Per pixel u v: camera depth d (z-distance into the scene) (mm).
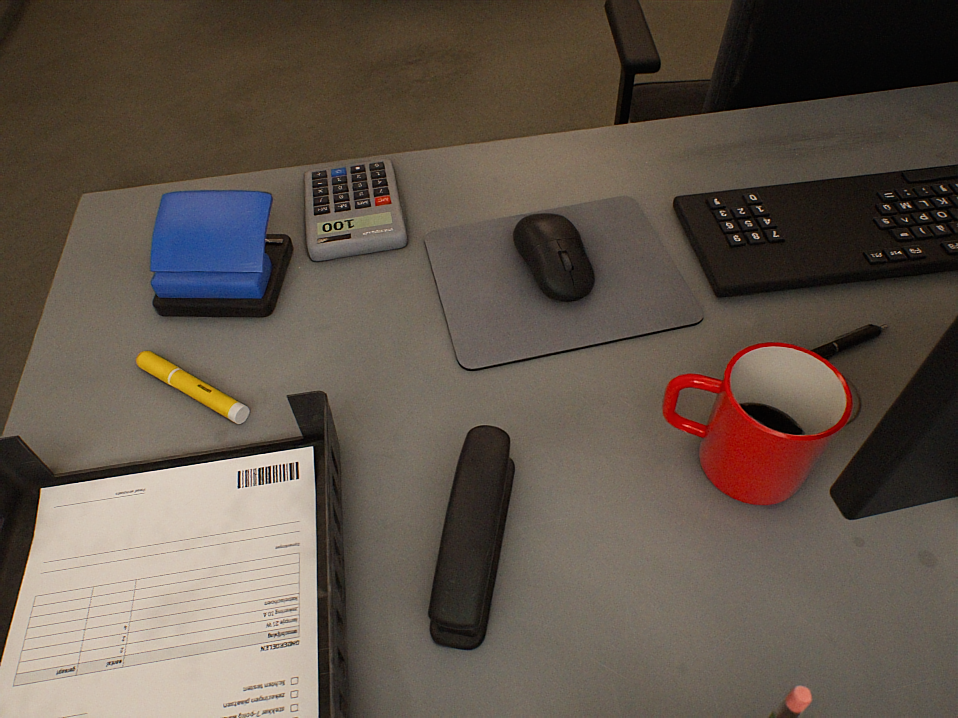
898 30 847
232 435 573
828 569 481
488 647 458
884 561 483
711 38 2437
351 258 703
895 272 643
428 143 2107
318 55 2481
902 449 327
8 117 2306
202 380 611
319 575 489
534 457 547
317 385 602
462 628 429
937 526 497
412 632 466
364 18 2648
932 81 907
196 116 2260
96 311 670
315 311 658
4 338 1669
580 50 2424
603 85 2273
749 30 849
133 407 595
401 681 447
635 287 654
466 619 428
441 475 540
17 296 1760
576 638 459
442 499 527
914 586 471
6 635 472
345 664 438
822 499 514
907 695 429
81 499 530
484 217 734
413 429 569
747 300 643
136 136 2200
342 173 768
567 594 477
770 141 798
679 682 439
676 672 443
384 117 2208
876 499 364
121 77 2442
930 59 880
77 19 2748
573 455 547
